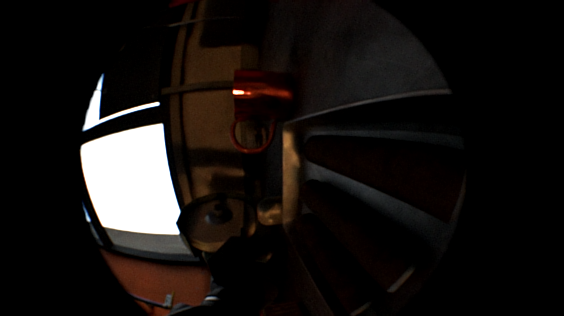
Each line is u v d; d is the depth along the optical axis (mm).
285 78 175
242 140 563
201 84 448
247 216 320
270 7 239
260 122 511
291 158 170
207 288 567
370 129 69
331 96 107
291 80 177
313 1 83
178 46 379
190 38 405
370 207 73
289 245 258
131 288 329
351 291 56
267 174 440
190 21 317
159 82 376
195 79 483
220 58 483
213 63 482
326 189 103
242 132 554
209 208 345
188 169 583
